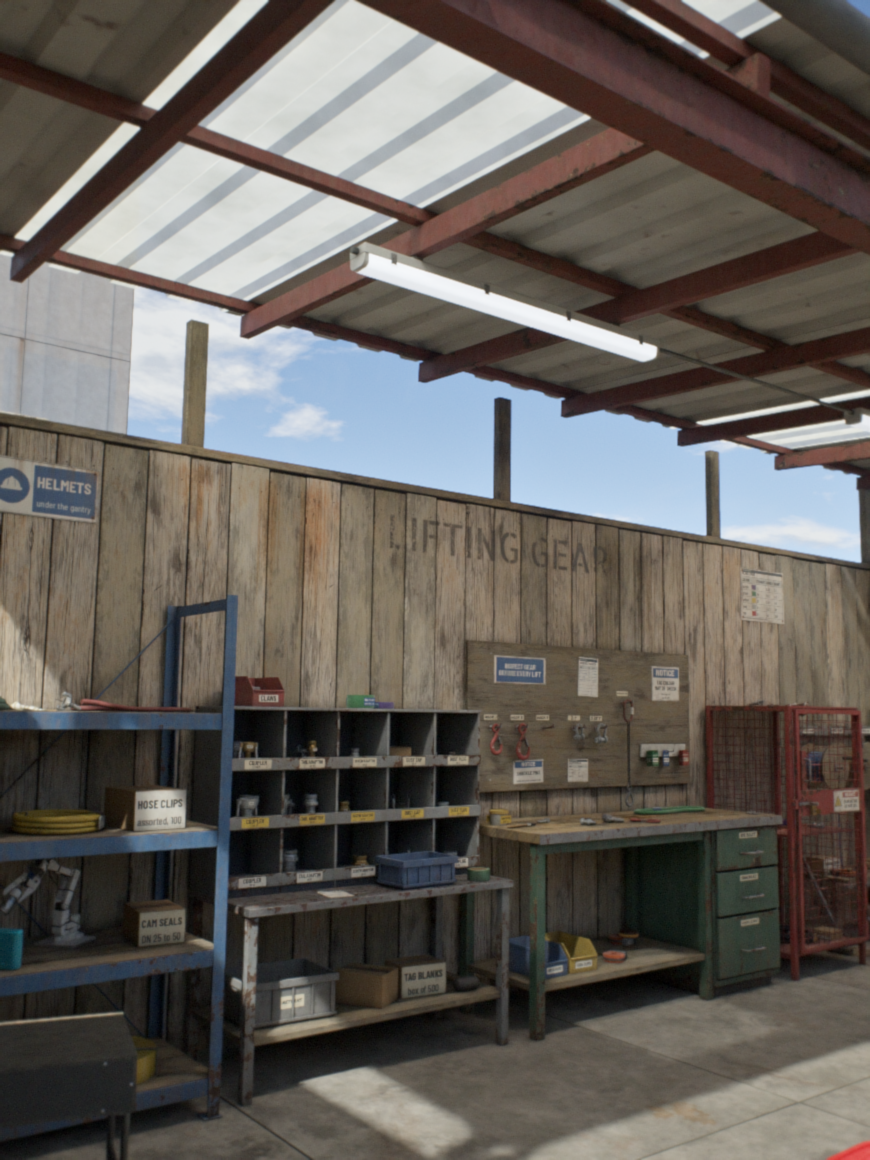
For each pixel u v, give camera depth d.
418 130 3.170
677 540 6.375
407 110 3.084
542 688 5.552
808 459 7.003
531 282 4.328
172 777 4.257
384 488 5.122
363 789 4.709
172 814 3.795
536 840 4.688
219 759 4.164
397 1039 4.611
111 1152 2.902
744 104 2.590
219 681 4.478
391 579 5.067
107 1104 2.636
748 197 3.462
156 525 4.369
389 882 4.387
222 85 2.654
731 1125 3.695
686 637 6.346
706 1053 4.479
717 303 4.497
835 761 6.727
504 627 5.475
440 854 4.586
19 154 3.422
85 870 4.069
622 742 5.882
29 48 2.845
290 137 3.261
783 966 6.066
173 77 2.913
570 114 3.025
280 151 3.333
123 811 3.769
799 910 5.780
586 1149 3.472
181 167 3.459
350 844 4.756
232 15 2.613
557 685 5.620
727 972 5.376
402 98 2.959
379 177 3.455
